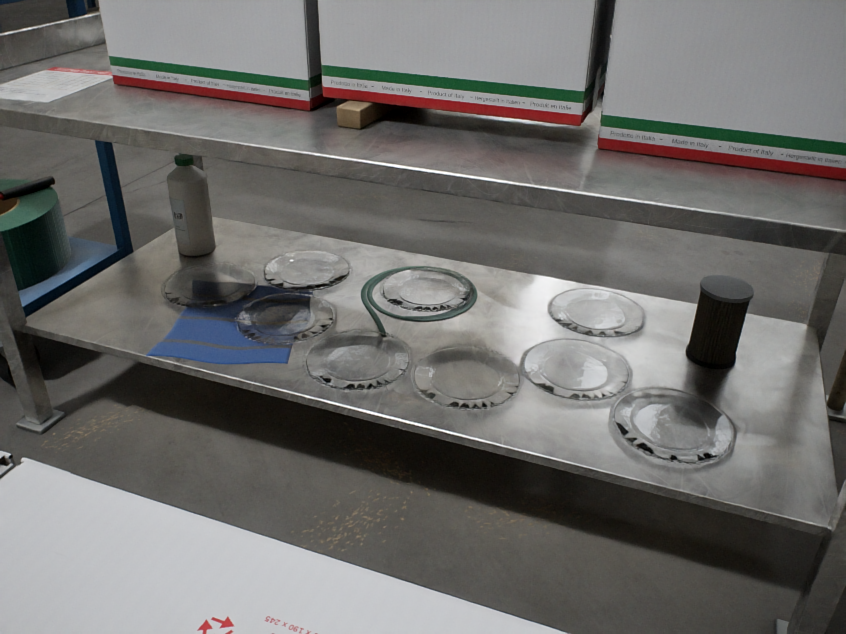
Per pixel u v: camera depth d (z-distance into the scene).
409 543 1.349
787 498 1.123
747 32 0.927
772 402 1.327
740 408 1.310
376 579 0.350
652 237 2.492
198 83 1.253
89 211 2.598
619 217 0.916
